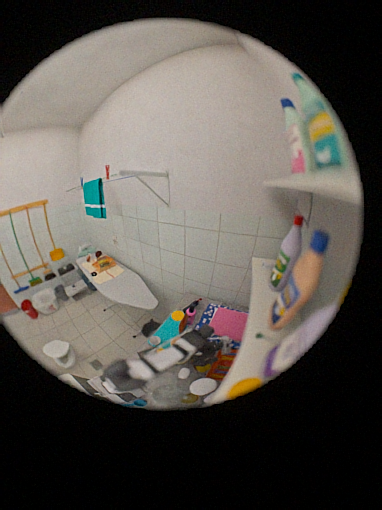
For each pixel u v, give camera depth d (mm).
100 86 639
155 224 825
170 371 203
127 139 808
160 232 815
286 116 136
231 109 389
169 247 801
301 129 103
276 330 106
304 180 89
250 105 325
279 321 110
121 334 906
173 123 582
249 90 283
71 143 1344
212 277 662
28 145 714
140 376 72
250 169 438
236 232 537
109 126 911
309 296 70
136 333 940
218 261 621
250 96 299
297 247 196
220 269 622
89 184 619
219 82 347
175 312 591
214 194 565
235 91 330
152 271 973
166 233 788
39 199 1083
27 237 913
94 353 515
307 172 132
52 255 1246
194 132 536
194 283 750
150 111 638
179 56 345
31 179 918
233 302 600
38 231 1086
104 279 891
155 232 842
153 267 950
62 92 448
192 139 553
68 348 369
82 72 325
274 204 404
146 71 532
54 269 1265
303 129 98
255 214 468
